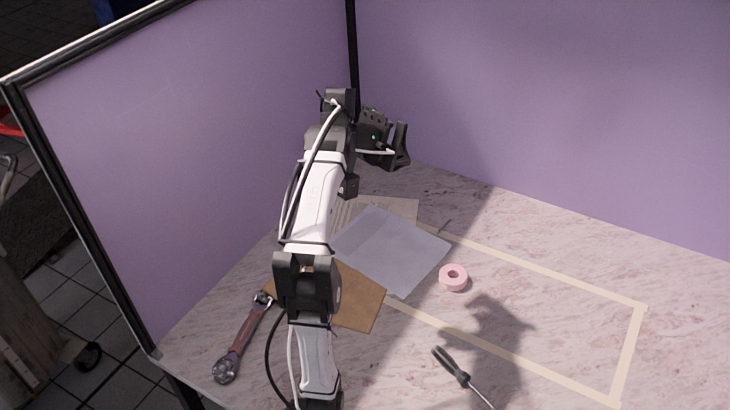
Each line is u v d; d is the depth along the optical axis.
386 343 1.236
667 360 1.174
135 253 1.112
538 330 1.246
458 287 1.330
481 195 1.597
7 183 1.684
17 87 0.781
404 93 1.595
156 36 0.990
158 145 1.076
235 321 1.295
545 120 1.407
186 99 1.102
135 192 1.062
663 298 1.298
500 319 1.273
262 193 1.436
